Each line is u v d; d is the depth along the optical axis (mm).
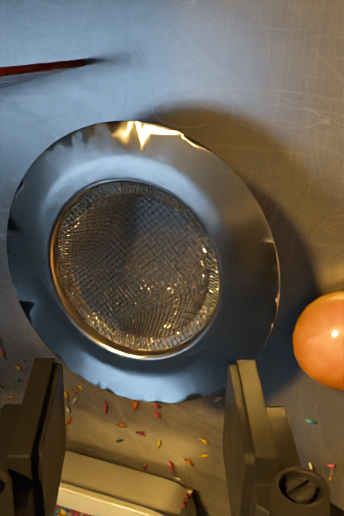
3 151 303
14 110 295
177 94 266
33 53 283
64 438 187
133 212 287
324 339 241
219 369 256
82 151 248
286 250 269
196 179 235
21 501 143
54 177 256
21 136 298
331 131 249
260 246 235
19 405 172
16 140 299
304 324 249
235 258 238
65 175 253
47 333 281
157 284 294
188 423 312
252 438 151
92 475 319
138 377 270
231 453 171
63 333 277
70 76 280
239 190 232
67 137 250
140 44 265
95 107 280
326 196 257
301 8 239
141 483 316
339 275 264
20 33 282
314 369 246
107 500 291
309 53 243
